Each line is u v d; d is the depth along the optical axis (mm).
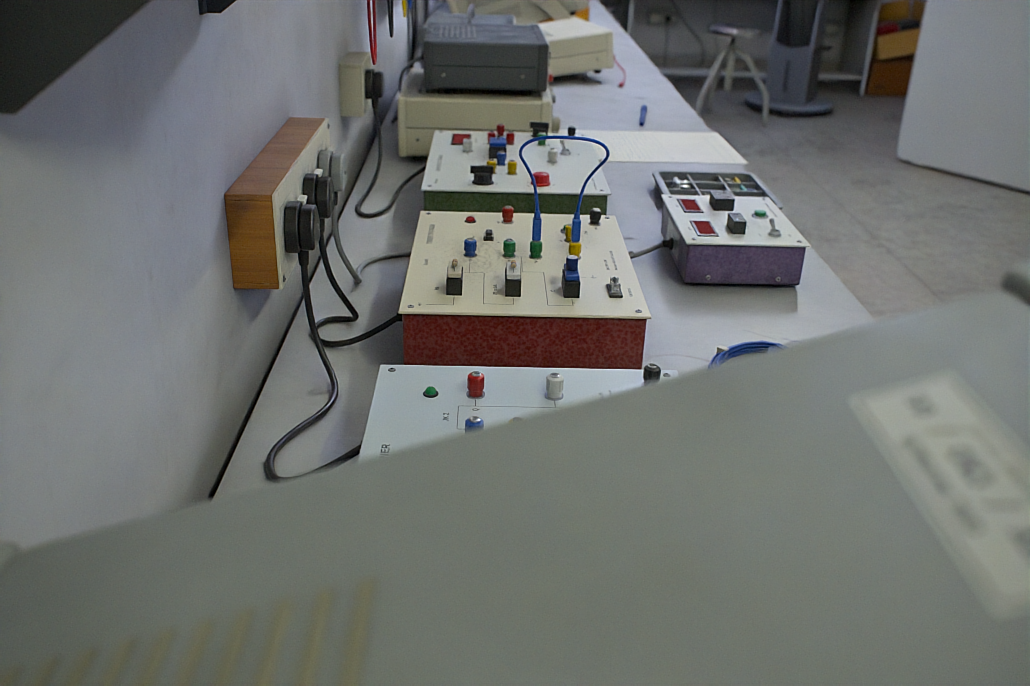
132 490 570
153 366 602
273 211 761
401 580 219
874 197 3986
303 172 870
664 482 223
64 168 470
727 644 175
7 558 285
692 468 225
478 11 2471
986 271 3241
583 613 193
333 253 1138
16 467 427
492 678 184
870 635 167
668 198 1191
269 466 716
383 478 261
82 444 497
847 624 171
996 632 160
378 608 213
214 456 744
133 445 570
